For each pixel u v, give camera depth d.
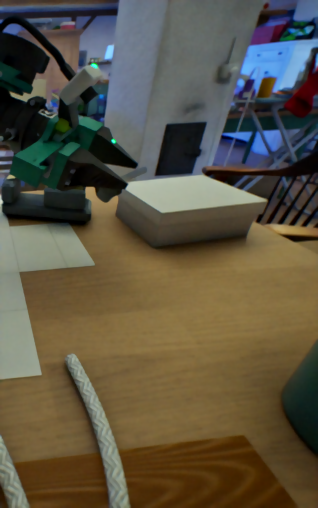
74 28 6.712
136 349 0.227
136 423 0.180
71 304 0.275
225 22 1.356
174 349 0.226
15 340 0.239
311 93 1.453
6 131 0.305
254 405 0.186
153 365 0.215
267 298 0.271
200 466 0.158
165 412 0.185
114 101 1.882
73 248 0.362
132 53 1.627
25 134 0.311
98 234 0.392
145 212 0.360
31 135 0.308
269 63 3.475
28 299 0.283
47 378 0.209
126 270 0.318
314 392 0.160
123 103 1.768
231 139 4.385
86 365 0.217
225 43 1.398
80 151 0.274
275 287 0.284
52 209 0.422
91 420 0.177
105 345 0.232
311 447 0.162
